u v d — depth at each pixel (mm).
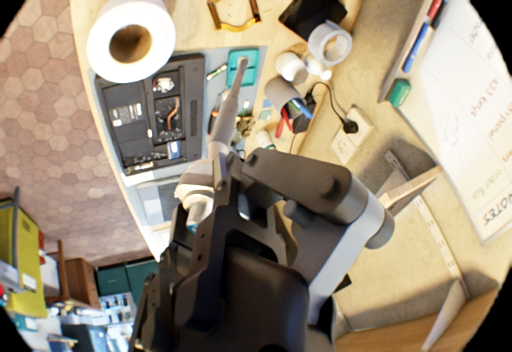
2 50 664
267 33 543
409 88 465
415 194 457
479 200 356
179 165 821
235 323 54
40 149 1310
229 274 69
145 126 602
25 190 1484
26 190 1490
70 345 1747
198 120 657
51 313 1719
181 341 66
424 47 406
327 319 52
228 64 569
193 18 447
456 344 235
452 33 321
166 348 65
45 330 1573
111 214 2281
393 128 586
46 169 1468
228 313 58
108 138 605
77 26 339
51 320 1815
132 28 407
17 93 920
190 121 649
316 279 53
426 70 427
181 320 57
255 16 483
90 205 2031
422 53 417
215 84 616
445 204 463
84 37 367
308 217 63
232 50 549
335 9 501
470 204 381
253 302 54
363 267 796
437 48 375
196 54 515
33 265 1491
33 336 1284
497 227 305
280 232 1409
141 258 3462
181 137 698
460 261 416
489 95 287
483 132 325
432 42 381
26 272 1323
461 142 387
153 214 967
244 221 93
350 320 896
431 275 509
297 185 65
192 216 135
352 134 698
